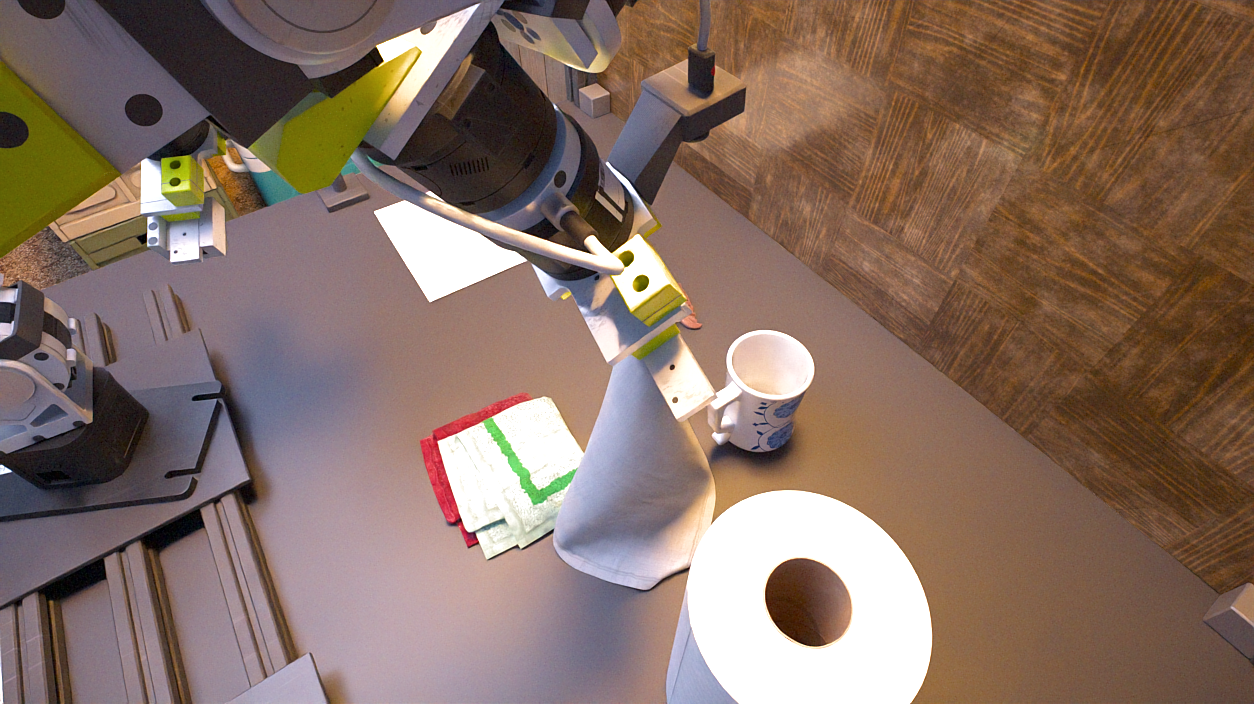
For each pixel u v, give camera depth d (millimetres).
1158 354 501
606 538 570
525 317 756
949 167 582
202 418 610
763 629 313
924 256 652
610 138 1001
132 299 777
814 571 344
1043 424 621
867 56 602
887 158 635
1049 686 499
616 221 277
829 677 299
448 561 566
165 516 555
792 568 348
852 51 613
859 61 612
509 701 494
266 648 492
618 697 496
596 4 203
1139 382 523
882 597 323
